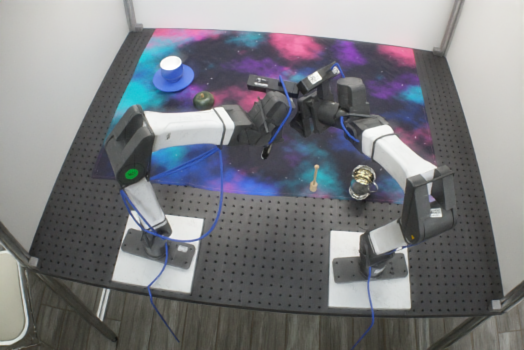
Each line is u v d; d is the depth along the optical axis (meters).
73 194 1.190
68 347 1.627
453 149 1.359
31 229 1.075
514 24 1.065
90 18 1.322
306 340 1.736
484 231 1.163
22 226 1.024
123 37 1.653
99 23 1.402
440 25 1.592
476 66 1.361
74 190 1.199
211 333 1.738
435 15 1.559
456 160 1.330
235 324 1.770
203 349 1.690
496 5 1.179
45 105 1.112
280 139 1.042
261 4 1.609
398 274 1.050
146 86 1.488
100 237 1.109
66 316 1.719
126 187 0.800
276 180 1.254
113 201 1.184
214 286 1.044
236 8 1.631
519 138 1.045
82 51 1.306
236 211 1.184
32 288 1.783
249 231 1.147
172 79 1.453
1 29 0.832
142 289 1.025
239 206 1.195
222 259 1.092
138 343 1.681
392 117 1.435
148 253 1.043
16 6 0.875
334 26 1.663
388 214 1.195
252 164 1.287
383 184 1.259
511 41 1.091
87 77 1.375
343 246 1.109
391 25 1.627
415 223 0.711
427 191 0.700
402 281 1.048
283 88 0.930
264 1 1.597
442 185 0.711
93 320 1.432
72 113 1.295
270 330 1.760
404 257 1.081
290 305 1.025
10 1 0.844
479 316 1.054
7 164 0.939
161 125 0.759
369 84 1.536
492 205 1.187
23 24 0.926
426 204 0.702
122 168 0.739
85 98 1.381
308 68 1.575
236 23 1.689
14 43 0.902
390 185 1.257
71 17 1.186
